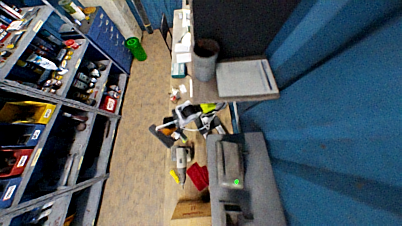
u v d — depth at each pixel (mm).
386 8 160
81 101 1487
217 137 442
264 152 411
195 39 310
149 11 2350
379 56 151
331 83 206
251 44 342
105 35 1658
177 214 574
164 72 2195
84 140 1287
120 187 1519
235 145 384
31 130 960
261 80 346
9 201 764
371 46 157
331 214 219
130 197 1469
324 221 232
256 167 395
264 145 420
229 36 309
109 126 1711
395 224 146
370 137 181
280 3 241
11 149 882
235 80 353
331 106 209
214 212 357
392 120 146
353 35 195
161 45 2479
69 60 1253
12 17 986
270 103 385
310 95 246
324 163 253
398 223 143
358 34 189
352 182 201
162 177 1529
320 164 262
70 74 1174
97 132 1706
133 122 1853
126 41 2034
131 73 2241
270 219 342
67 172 1144
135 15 2385
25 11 1017
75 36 1398
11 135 955
